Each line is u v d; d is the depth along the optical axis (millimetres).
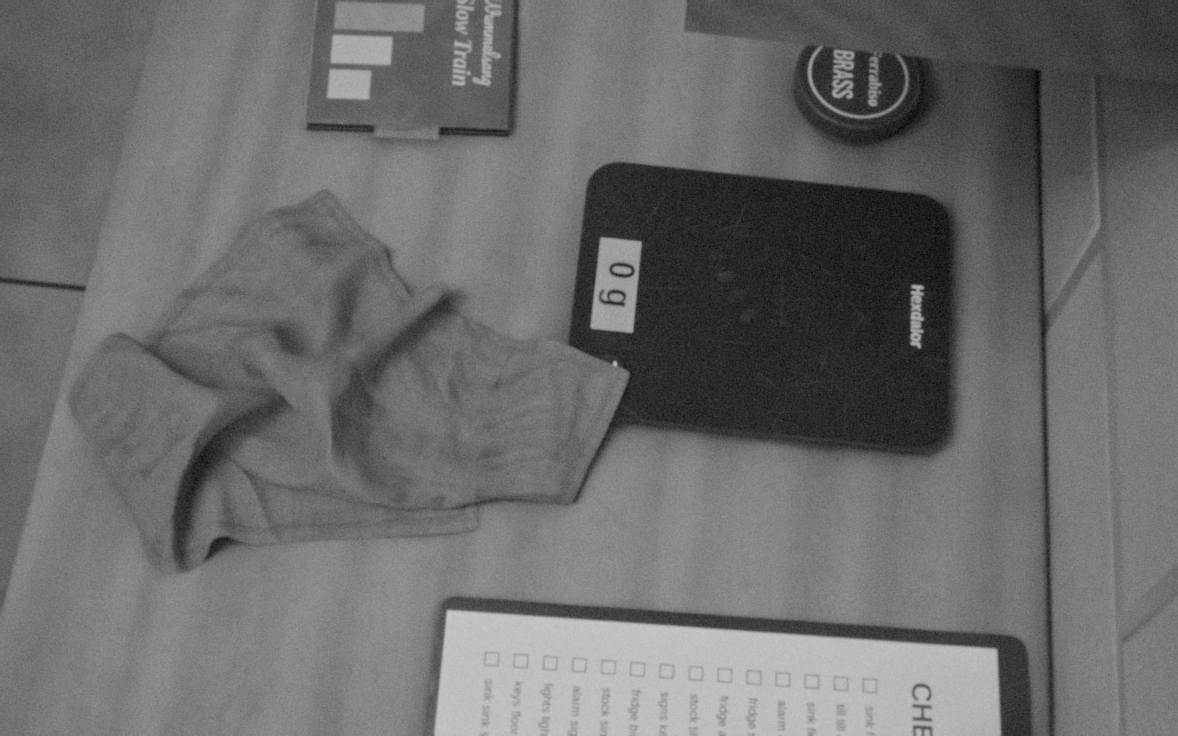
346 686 878
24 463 1773
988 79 1067
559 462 922
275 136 1023
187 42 1050
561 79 1051
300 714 871
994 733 879
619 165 1004
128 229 990
